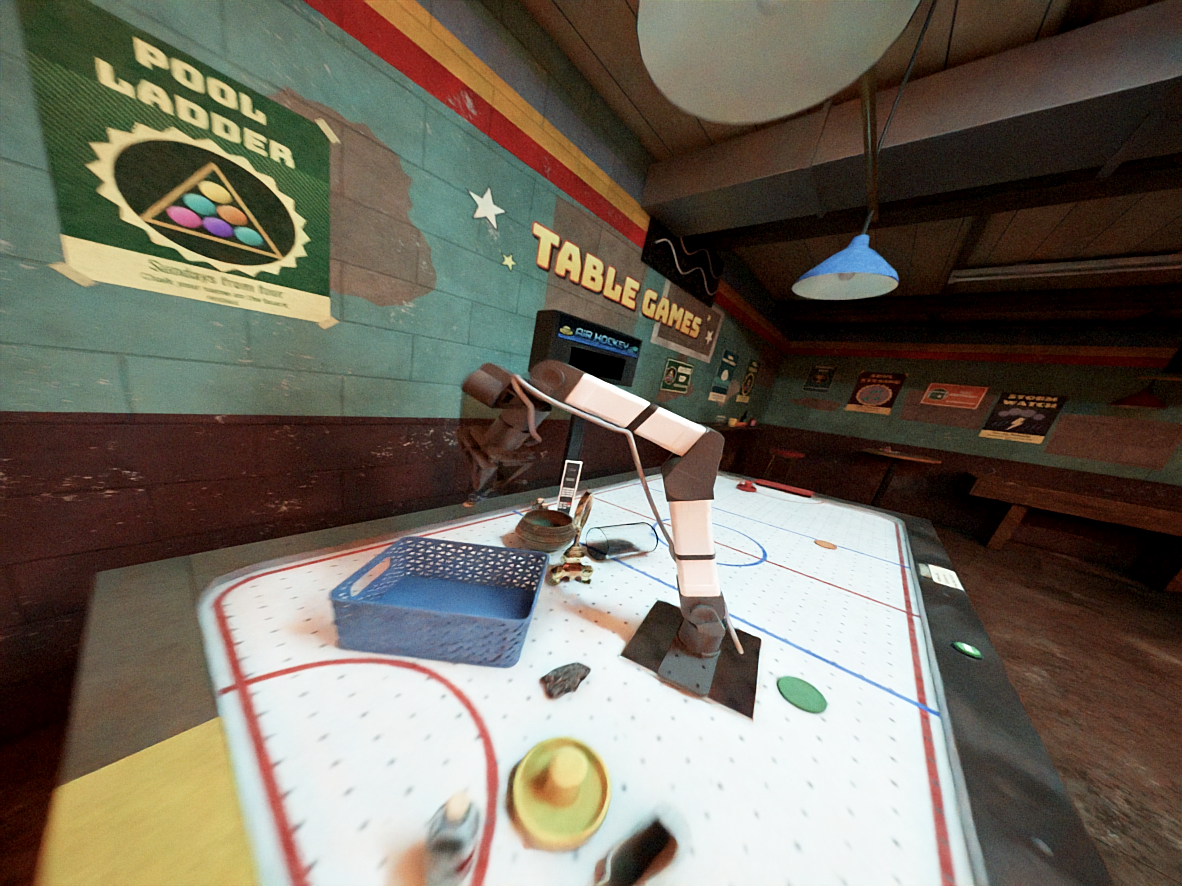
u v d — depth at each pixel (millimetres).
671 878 297
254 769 336
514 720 416
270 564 644
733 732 436
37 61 597
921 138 1129
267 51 767
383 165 977
